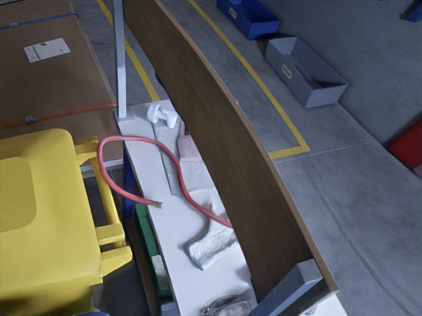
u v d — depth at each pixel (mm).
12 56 2702
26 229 947
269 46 2421
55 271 909
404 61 1757
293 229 388
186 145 1145
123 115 1257
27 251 938
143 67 2636
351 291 1517
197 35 2794
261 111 2244
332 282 331
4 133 2263
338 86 2050
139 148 1185
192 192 1065
